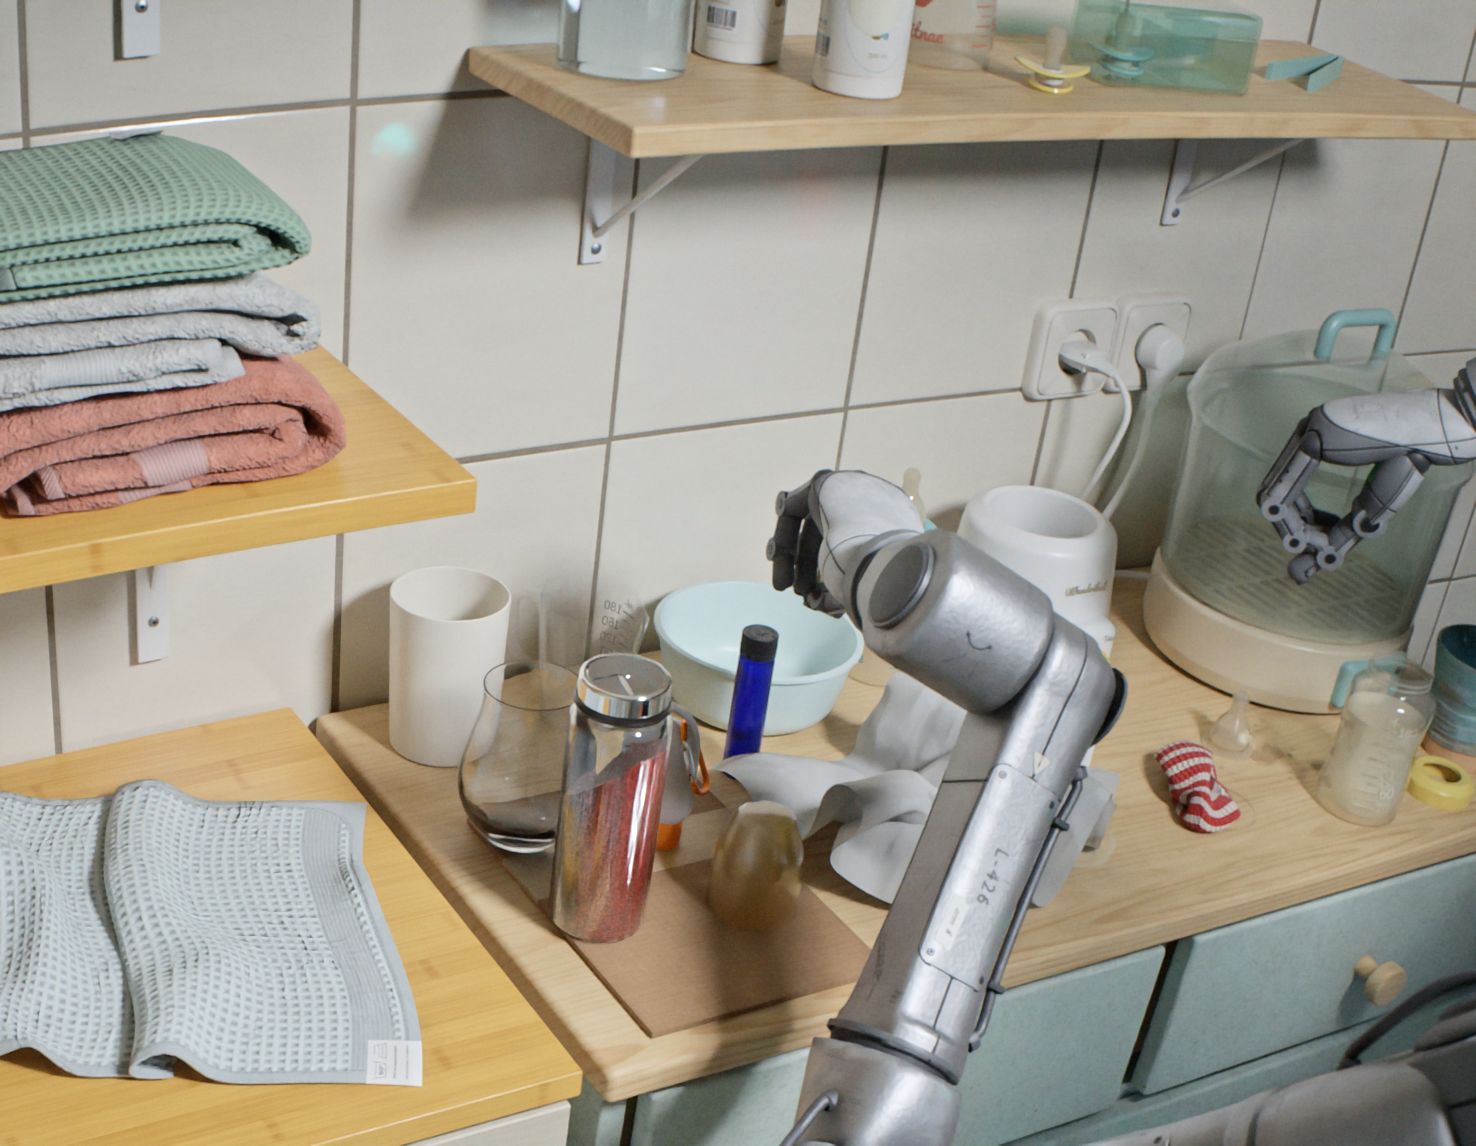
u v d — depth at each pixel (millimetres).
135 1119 1110
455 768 1403
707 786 1299
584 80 1127
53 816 1322
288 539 1039
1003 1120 1373
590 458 1418
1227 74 1288
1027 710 1036
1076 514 1505
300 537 1041
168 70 1124
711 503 1486
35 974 1169
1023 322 1495
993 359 1506
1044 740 1040
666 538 1489
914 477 1548
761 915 1280
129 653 1364
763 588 1505
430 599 1396
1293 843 1382
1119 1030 1368
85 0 1078
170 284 985
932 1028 1034
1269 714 1520
